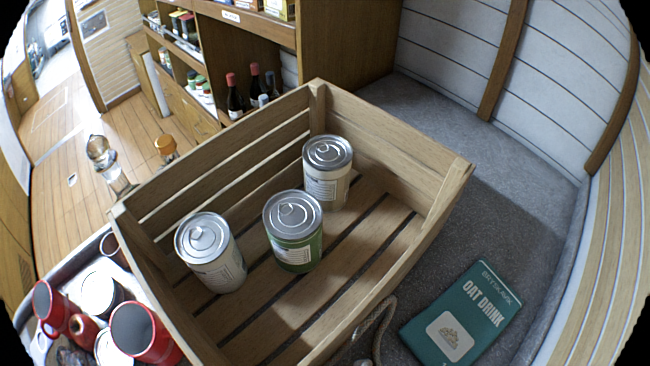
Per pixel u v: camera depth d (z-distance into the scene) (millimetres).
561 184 566
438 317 380
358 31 650
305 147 461
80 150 1968
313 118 529
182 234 356
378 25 686
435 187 440
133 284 412
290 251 379
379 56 770
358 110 468
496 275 417
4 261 670
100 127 2160
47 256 1291
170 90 1755
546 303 364
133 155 1912
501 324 361
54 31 3886
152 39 1699
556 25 416
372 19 656
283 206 388
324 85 483
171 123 2141
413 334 365
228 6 681
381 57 780
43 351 247
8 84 1832
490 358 340
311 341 369
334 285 425
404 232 485
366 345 372
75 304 351
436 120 697
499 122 684
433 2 630
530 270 432
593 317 194
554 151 584
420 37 726
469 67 667
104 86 2157
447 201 331
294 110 497
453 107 738
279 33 589
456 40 650
